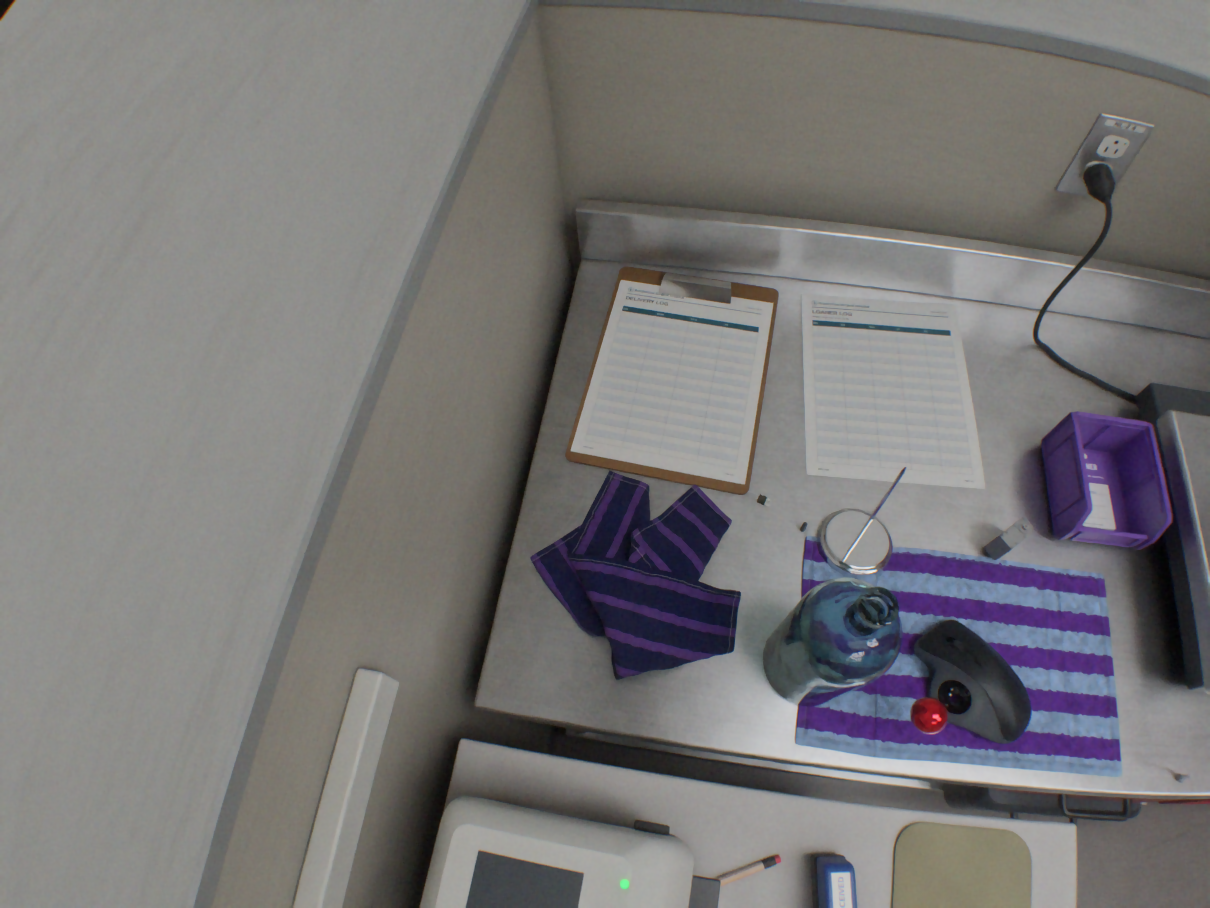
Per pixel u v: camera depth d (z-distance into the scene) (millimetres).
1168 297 791
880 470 768
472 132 540
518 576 729
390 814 550
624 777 614
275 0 278
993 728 602
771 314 873
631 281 909
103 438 227
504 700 669
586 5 661
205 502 289
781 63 684
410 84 426
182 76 235
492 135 595
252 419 317
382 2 371
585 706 664
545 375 940
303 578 375
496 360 700
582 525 750
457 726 723
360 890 498
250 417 315
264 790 355
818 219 870
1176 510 667
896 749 627
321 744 419
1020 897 542
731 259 891
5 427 186
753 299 887
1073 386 810
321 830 411
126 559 245
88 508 223
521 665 685
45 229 189
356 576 446
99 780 234
